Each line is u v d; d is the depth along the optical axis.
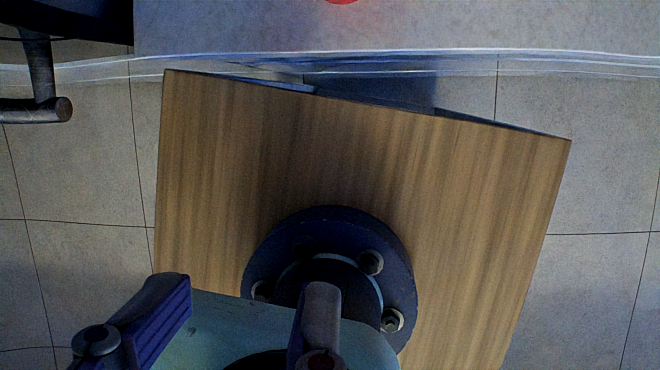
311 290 0.117
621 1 0.270
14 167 1.349
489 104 1.170
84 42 0.261
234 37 0.300
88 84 0.968
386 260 0.339
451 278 0.386
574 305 1.287
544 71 0.786
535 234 0.370
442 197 0.370
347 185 0.374
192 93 0.367
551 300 1.289
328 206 0.373
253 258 0.349
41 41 0.243
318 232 0.339
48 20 0.218
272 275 0.351
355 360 0.206
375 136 0.362
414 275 0.389
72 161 1.321
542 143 0.352
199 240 0.399
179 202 0.392
